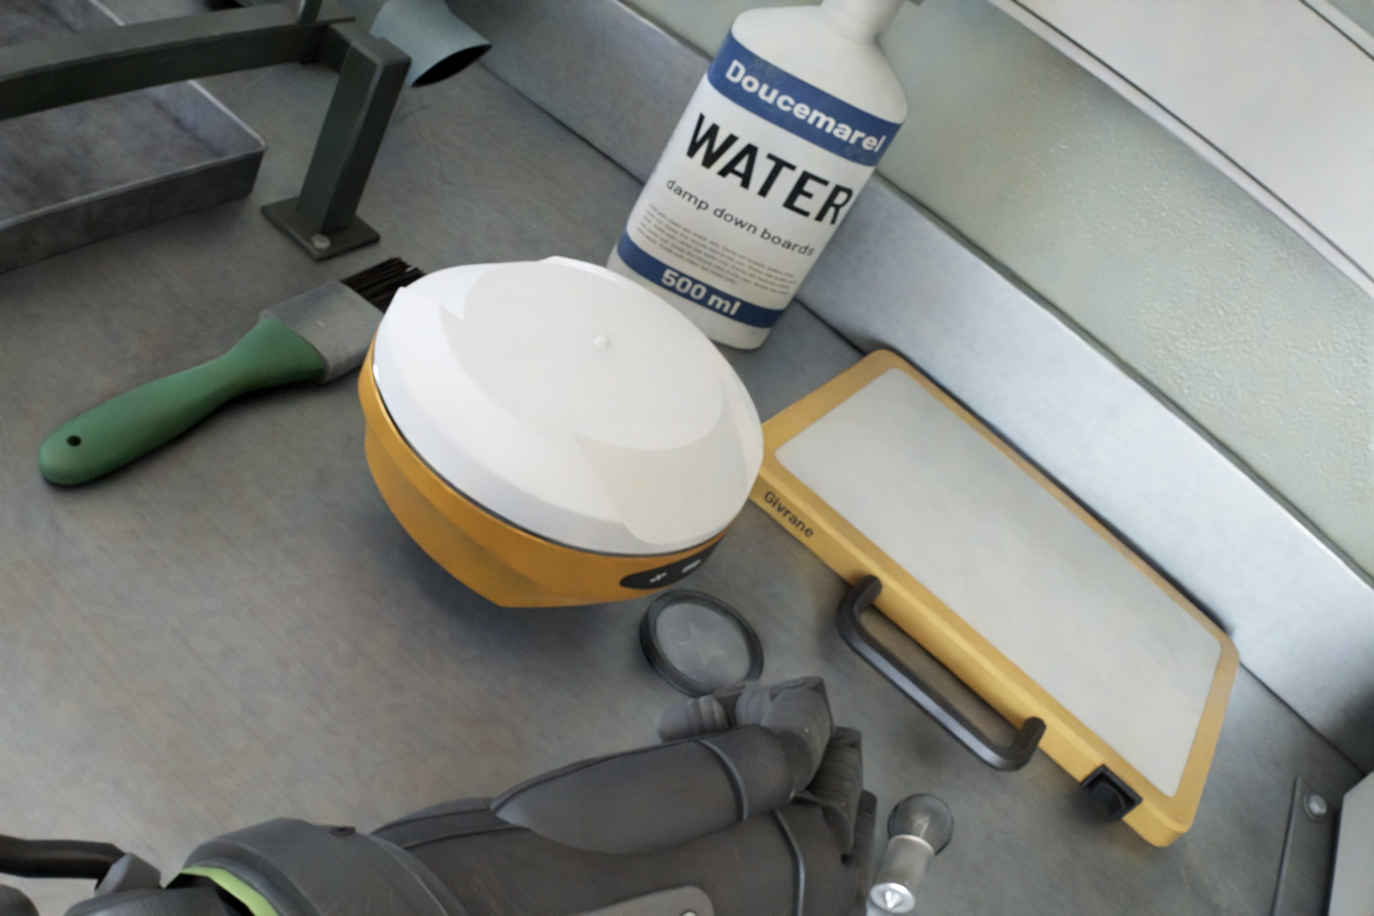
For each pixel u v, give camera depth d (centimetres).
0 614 30.1
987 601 49.7
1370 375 52.5
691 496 35.5
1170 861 45.0
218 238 46.8
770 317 57.6
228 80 56.2
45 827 26.5
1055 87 55.9
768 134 51.1
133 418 36.0
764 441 50.7
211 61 41.1
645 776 19.0
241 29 41.5
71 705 29.4
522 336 35.5
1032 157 57.9
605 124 67.3
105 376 38.5
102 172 46.2
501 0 67.6
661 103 65.0
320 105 58.2
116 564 33.4
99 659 30.9
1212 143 49.4
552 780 18.9
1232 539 57.3
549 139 66.5
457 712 35.6
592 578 34.6
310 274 47.8
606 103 66.7
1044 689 46.9
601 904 17.7
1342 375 53.4
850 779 22.4
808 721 21.3
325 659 34.7
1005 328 59.8
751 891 18.9
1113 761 45.4
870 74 49.6
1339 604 55.2
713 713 24.6
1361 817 49.0
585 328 37.2
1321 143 46.7
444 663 36.7
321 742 32.6
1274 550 56.2
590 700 38.3
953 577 49.8
